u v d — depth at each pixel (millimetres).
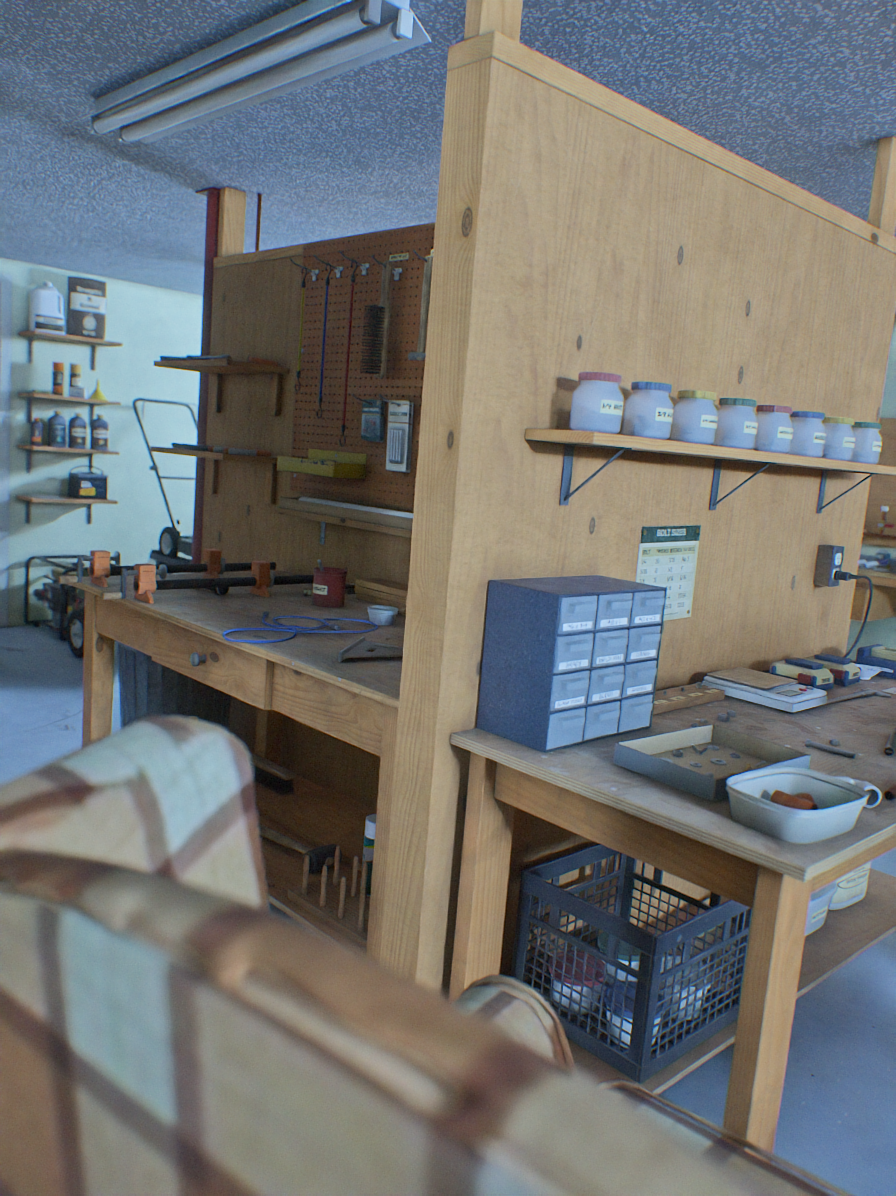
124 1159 478
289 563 3312
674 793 1430
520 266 1581
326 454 3089
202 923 432
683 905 2301
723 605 2199
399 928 1720
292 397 3255
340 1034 369
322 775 3230
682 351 1928
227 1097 406
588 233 1681
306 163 3128
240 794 786
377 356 2798
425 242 2716
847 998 2430
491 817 1665
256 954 406
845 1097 2038
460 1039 353
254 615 2455
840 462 2151
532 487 1690
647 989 1589
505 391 1605
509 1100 328
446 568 1590
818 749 1727
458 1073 340
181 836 720
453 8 1947
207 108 2398
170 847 707
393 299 2825
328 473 2888
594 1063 1654
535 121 1550
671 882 2245
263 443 3394
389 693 1792
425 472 1616
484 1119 325
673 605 2055
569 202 1635
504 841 1700
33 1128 545
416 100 2480
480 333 1545
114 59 2369
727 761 1597
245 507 3497
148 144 3061
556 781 1479
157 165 3299
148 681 3250
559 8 1909
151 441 6329
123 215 4134
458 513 1577
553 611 1546
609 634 1713
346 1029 372
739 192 1973
